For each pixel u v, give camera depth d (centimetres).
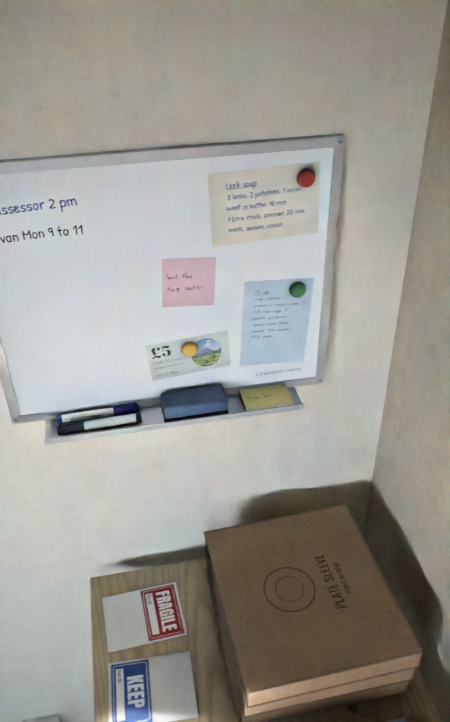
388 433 113.0
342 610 98.4
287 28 76.8
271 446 114.0
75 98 76.8
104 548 120.5
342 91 82.1
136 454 109.2
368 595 100.5
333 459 118.7
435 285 90.0
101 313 92.1
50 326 91.7
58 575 122.2
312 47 78.5
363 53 80.0
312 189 87.5
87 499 112.8
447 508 94.7
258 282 94.0
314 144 83.9
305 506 124.4
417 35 80.0
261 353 101.1
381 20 78.3
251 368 102.4
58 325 91.9
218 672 103.3
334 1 76.1
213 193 85.3
